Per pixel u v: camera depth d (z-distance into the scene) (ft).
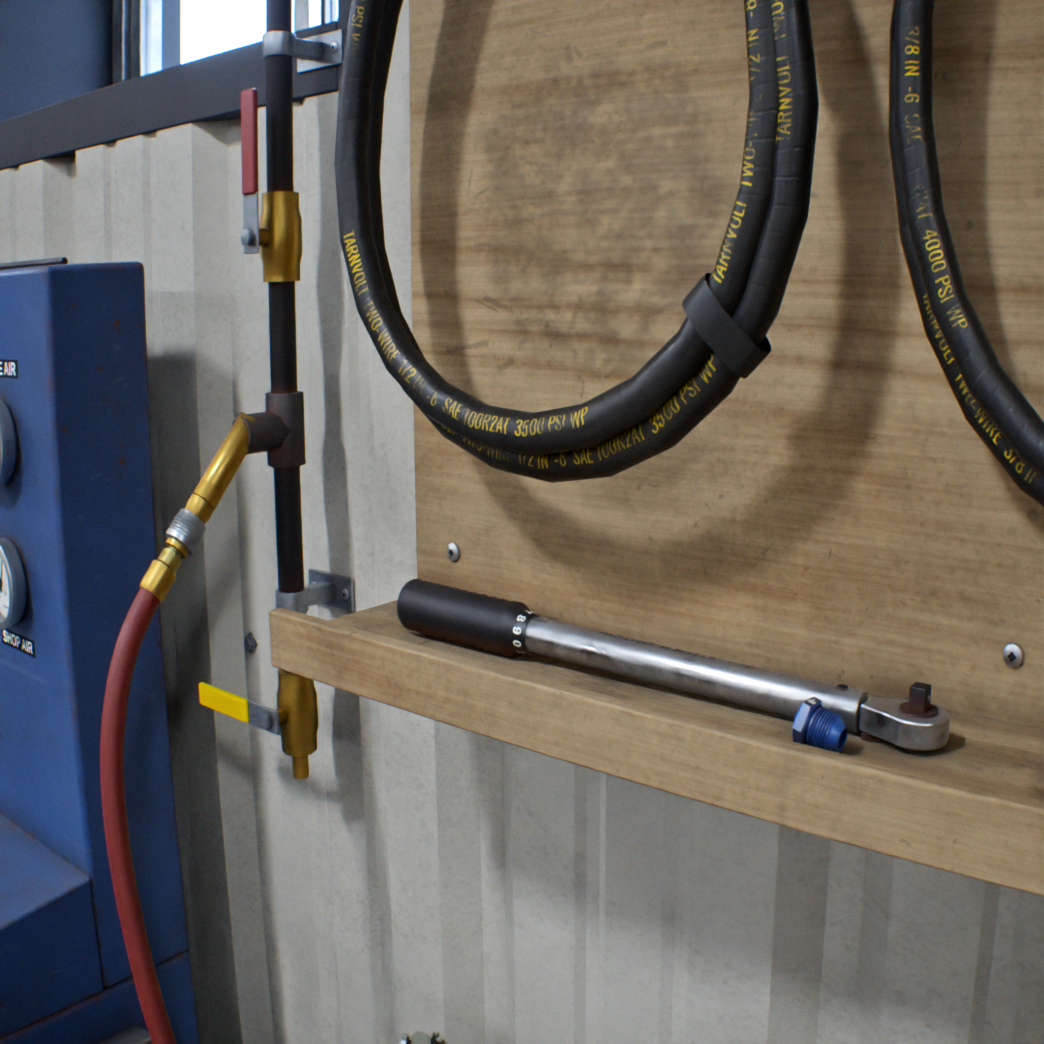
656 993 2.660
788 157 1.869
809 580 2.218
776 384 2.213
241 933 3.786
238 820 3.724
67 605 3.120
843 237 2.086
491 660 2.389
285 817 3.492
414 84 2.707
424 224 2.739
